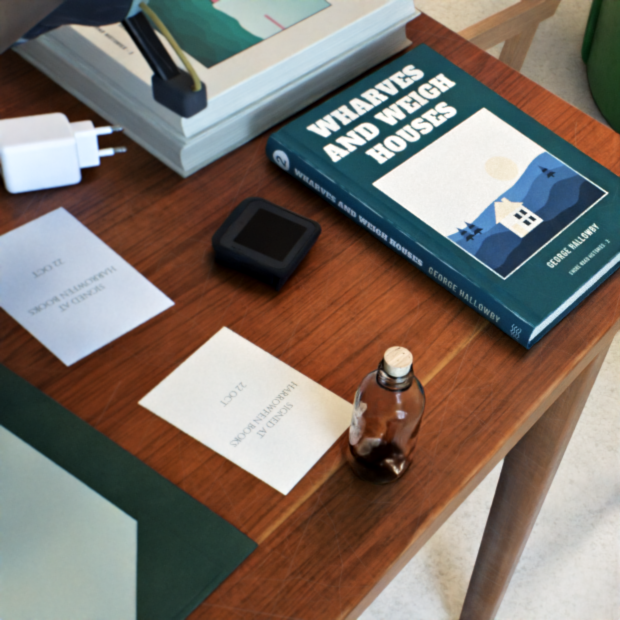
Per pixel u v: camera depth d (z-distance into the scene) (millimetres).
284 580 678
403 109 906
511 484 1216
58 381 727
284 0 899
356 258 837
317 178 850
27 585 645
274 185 863
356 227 855
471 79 944
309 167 851
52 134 793
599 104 2161
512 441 785
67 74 869
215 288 795
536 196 879
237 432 730
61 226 799
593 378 1105
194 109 688
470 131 907
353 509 715
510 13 1676
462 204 857
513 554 1306
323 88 930
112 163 843
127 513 681
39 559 654
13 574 647
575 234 863
